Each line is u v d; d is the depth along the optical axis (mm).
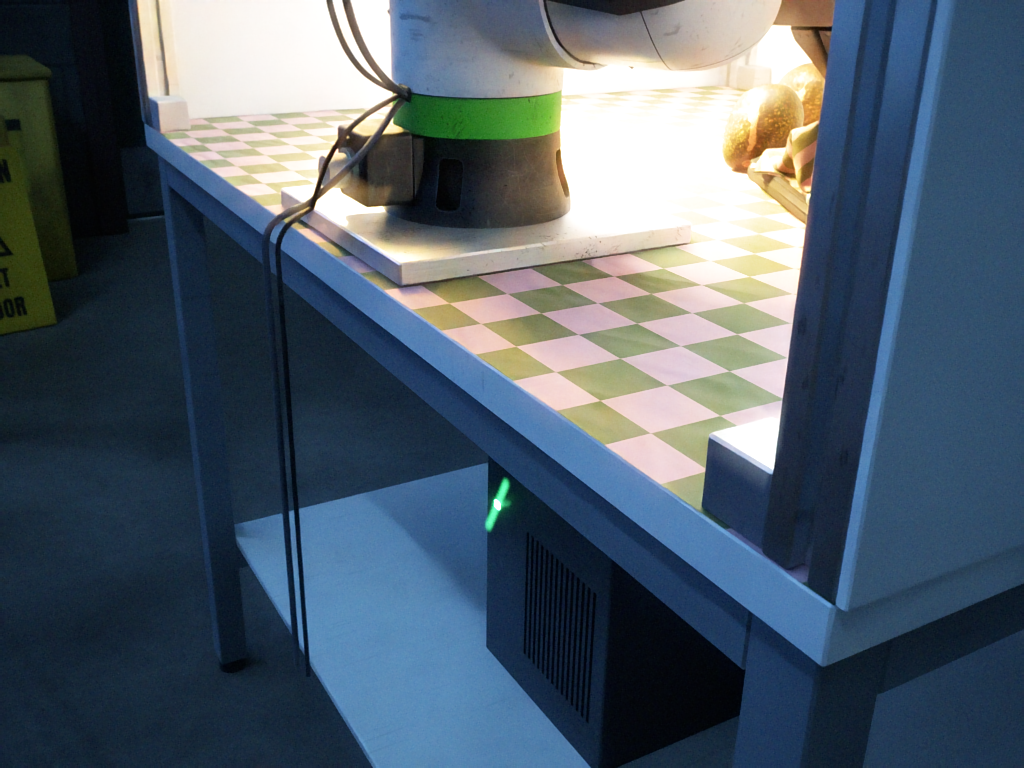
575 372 585
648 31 659
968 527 401
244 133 1246
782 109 1057
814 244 360
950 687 1248
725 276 757
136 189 4002
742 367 597
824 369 373
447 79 766
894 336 338
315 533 1539
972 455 385
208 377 1413
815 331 368
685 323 663
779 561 407
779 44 1651
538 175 809
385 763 1117
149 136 1289
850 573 374
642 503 483
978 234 340
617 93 1622
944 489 384
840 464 369
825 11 863
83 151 3713
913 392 353
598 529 542
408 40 773
